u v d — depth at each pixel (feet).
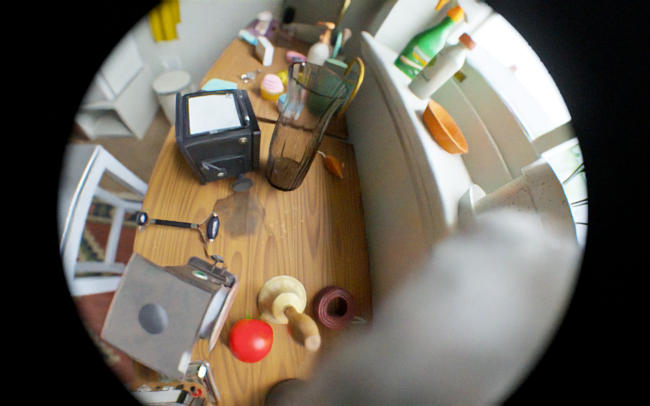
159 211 0.665
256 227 0.855
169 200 0.702
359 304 0.947
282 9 1.753
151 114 2.701
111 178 2.102
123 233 2.019
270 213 0.912
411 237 0.851
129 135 2.347
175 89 2.137
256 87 1.212
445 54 0.598
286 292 0.668
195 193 0.772
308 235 0.962
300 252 0.911
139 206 1.980
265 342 0.533
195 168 0.628
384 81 0.917
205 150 0.565
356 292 0.965
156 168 0.707
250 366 0.613
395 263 0.942
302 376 0.681
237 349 0.476
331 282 0.925
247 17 1.846
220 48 2.297
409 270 0.836
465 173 0.808
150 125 2.730
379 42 1.205
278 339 0.714
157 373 0.390
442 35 0.663
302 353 0.729
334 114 1.418
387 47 1.245
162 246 0.629
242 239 0.809
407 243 0.873
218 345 0.595
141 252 0.572
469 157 0.850
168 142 0.770
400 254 0.914
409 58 0.876
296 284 0.814
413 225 0.845
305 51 1.765
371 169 1.247
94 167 0.687
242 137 0.604
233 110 0.604
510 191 0.413
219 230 0.774
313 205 1.037
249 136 0.619
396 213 0.975
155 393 0.228
